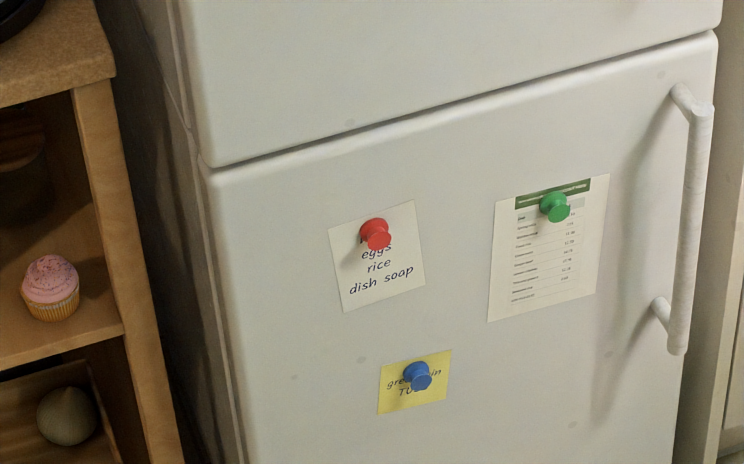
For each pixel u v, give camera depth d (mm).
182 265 2052
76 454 2279
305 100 1632
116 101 2256
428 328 1902
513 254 1868
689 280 1896
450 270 1853
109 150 1777
